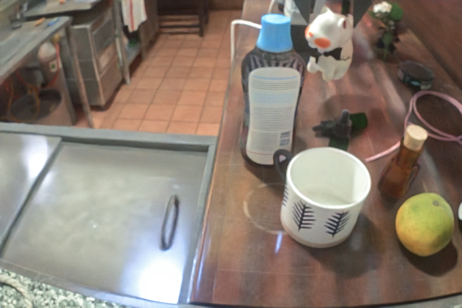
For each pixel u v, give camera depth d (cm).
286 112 41.5
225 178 46.7
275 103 40.5
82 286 32.4
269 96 39.9
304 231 36.4
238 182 46.1
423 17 85.2
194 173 80.1
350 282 33.4
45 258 59.4
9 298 29.4
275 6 107.1
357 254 36.3
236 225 40.5
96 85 226.3
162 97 258.1
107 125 231.1
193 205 72.5
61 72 206.5
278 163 42.1
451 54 70.4
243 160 49.5
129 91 266.4
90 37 204.2
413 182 44.9
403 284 32.2
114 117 238.6
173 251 63.1
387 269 34.1
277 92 39.5
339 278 33.9
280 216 41.4
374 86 66.4
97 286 55.7
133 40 290.4
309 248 37.5
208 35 354.1
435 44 79.0
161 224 68.3
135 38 300.9
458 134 53.6
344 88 65.5
